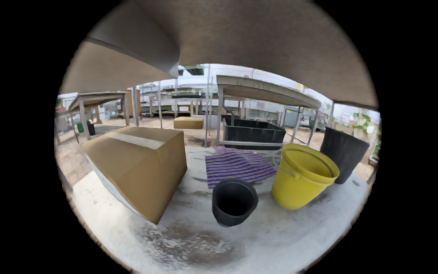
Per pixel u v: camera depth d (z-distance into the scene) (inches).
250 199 6.14
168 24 4.78
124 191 3.28
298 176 5.91
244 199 6.92
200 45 10.29
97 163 3.18
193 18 4.63
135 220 4.75
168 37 7.15
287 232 4.49
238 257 3.21
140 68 6.47
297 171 6.42
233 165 16.95
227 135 35.16
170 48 8.65
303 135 77.35
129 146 6.78
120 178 3.24
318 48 3.90
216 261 2.91
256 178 13.73
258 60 13.42
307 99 23.16
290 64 10.95
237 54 12.66
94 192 4.11
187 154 20.40
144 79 10.58
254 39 7.66
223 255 3.50
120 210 4.78
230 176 14.25
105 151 4.84
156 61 7.14
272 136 34.58
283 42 6.34
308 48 5.01
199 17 4.57
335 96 12.64
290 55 8.42
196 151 22.11
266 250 3.35
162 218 6.36
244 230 6.01
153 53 6.16
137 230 3.82
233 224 4.71
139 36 3.41
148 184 5.78
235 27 6.04
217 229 6.26
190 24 5.51
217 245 4.53
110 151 5.13
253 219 7.18
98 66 2.37
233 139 35.55
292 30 3.78
